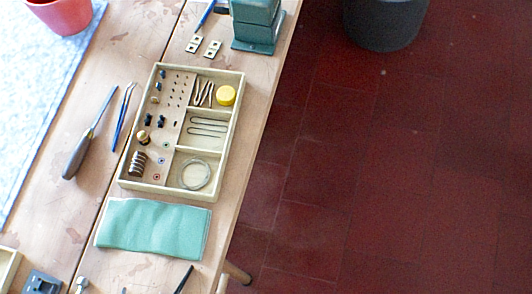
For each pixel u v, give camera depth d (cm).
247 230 157.6
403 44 179.3
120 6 94.2
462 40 181.2
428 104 171.5
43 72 88.8
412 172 162.1
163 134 81.4
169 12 92.9
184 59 88.5
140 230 76.3
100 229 76.2
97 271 74.3
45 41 91.5
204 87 84.7
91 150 82.4
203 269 73.6
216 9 87.5
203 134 81.7
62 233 77.0
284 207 159.9
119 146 82.4
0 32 93.2
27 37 92.2
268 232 157.0
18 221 78.1
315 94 175.5
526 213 154.5
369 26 170.3
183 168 79.8
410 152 164.9
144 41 90.6
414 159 163.8
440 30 183.4
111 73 88.2
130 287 73.1
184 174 79.4
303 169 164.6
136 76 87.6
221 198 77.8
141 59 89.0
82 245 76.0
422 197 158.6
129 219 77.0
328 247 154.0
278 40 88.9
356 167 163.9
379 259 151.7
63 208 78.6
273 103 175.0
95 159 81.7
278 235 156.4
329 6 190.4
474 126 167.3
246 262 153.6
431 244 152.5
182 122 82.1
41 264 75.2
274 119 172.5
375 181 161.6
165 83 85.3
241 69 86.9
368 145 166.7
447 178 160.6
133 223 76.7
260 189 162.7
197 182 78.8
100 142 82.9
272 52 87.3
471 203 156.8
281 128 171.0
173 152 80.0
